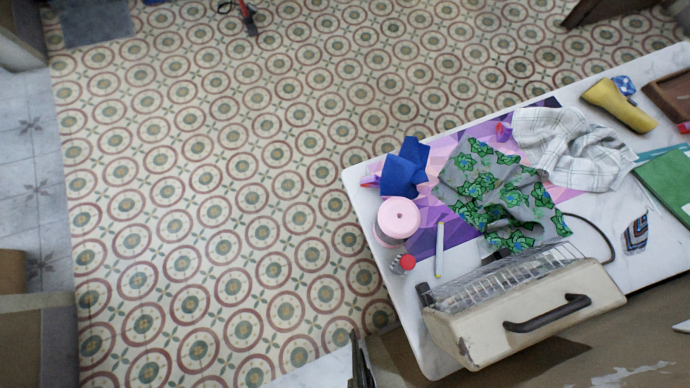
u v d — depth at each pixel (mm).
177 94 1696
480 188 636
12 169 1532
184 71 1751
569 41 1838
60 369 1180
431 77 1751
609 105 710
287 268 1374
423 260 612
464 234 630
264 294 1335
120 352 1261
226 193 1497
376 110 1672
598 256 618
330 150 1584
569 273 414
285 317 1303
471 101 1695
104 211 1463
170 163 1551
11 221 1445
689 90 747
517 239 620
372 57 1800
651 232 636
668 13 1895
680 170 670
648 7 1915
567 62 1786
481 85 1732
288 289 1342
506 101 1695
